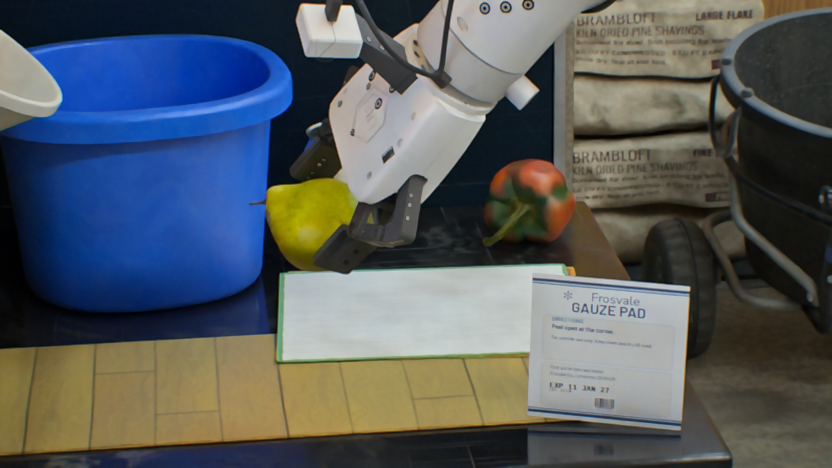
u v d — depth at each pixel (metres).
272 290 1.896
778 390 3.874
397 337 1.777
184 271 1.842
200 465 1.568
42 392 1.688
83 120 1.757
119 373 1.721
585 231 2.029
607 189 4.333
